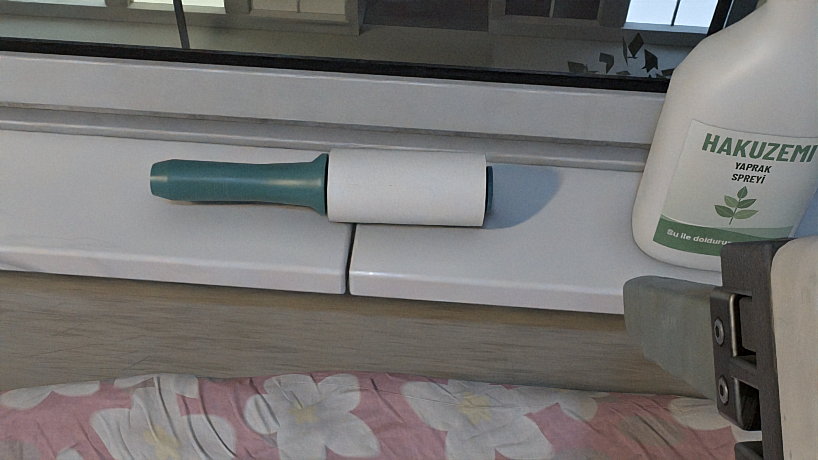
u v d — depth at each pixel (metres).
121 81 0.624
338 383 0.585
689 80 0.490
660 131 0.525
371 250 0.575
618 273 0.567
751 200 0.516
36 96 0.639
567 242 0.585
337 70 0.611
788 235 0.540
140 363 0.787
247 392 0.574
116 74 0.619
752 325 0.128
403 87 0.609
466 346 0.733
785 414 0.109
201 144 0.646
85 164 0.628
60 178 0.617
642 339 0.205
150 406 0.566
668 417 0.573
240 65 0.614
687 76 0.493
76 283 0.710
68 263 0.575
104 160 0.631
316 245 0.577
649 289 0.197
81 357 0.787
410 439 0.558
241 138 0.645
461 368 0.756
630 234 0.592
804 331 0.102
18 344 0.779
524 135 0.632
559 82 0.605
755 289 0.119
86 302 0.728
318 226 0.590
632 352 0.722
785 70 0.459
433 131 0.649
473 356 0.742
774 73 0.461
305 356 0.760
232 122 0.656
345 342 0.741
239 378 0.592
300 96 0.622
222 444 0.549
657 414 0.575
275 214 0.597
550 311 0.692
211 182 0.569
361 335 0.733
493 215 0.601
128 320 0.741
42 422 0.560
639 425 0.569
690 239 0.546
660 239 0.556
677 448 0.560
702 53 0.490
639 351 0.721
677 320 0.174
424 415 0.566
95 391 0.578
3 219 0.587
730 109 0.476
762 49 0.461
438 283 0.562
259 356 0.765
